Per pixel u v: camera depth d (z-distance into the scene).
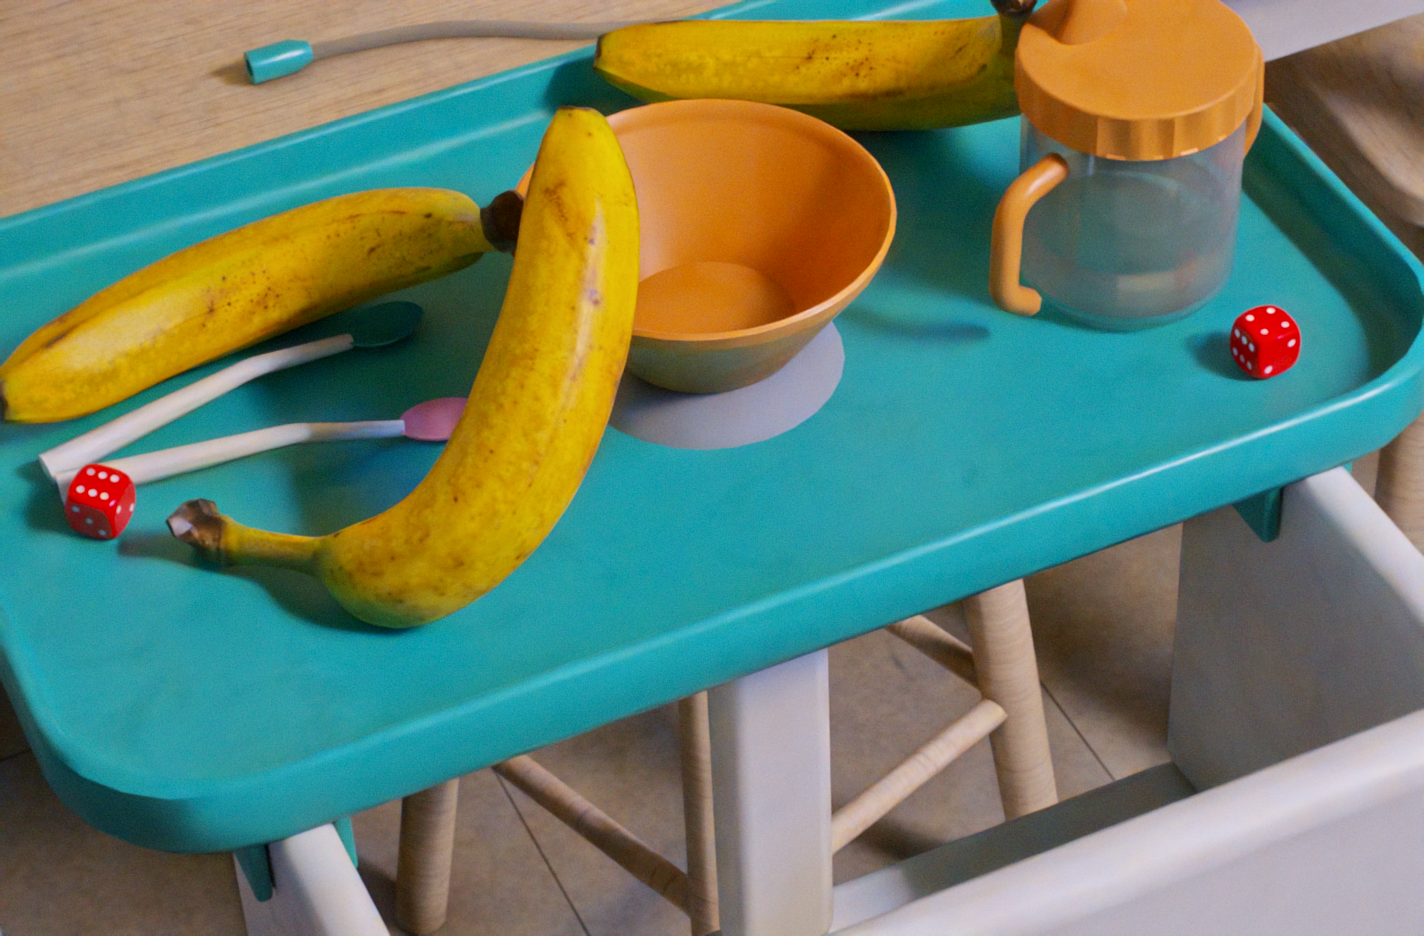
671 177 1.107
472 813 1.979
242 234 1.095
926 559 1.007
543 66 1.185
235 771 0.979
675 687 0.995
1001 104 1.137
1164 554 2.113
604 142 1.018
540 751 2.012
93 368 1.065
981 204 1.153
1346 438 1.054
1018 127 1.183
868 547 1.036
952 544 1.009
